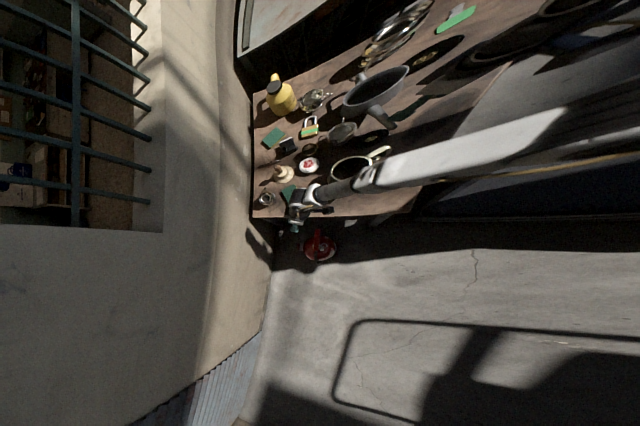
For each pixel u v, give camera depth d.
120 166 2.640
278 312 1.411
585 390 0.774
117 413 0.679
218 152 0.786
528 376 0.805
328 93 0.634
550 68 0.426
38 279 0.464
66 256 0.490
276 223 1.188
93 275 0.537
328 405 1.145
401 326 0.931
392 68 0.555
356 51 0.637
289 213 0.645
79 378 0.567
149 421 0.784
